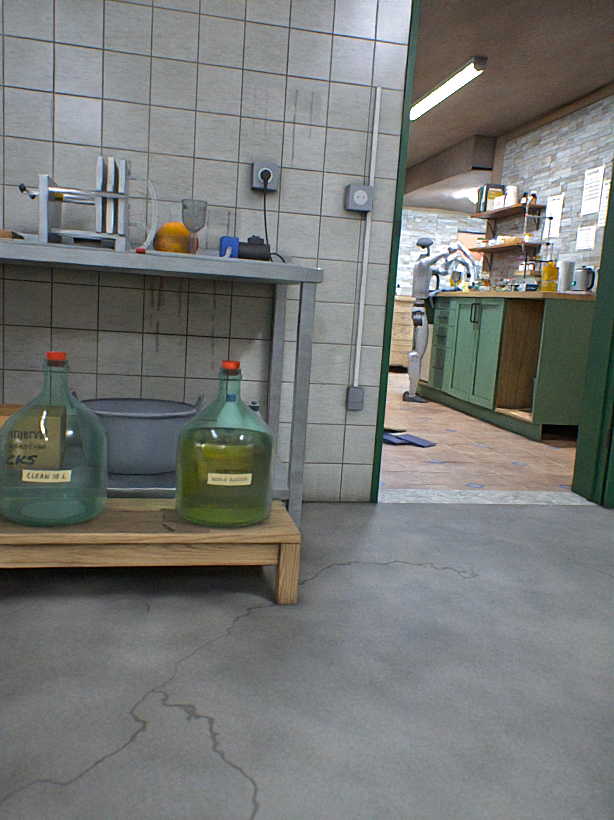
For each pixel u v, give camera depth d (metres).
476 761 1.203
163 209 2.418
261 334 2.550
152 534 1.673
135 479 2.072
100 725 1.230
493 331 4.829
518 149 5.928
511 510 2.760
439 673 1.483
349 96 2.482
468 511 2.704
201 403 2.190
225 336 2.526
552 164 5.402
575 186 5.082
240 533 1.722
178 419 2.131
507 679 1.479
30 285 2.373
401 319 8.186
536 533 2.489
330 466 2.680
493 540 2.378
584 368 4.313
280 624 1.654
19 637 1.515
